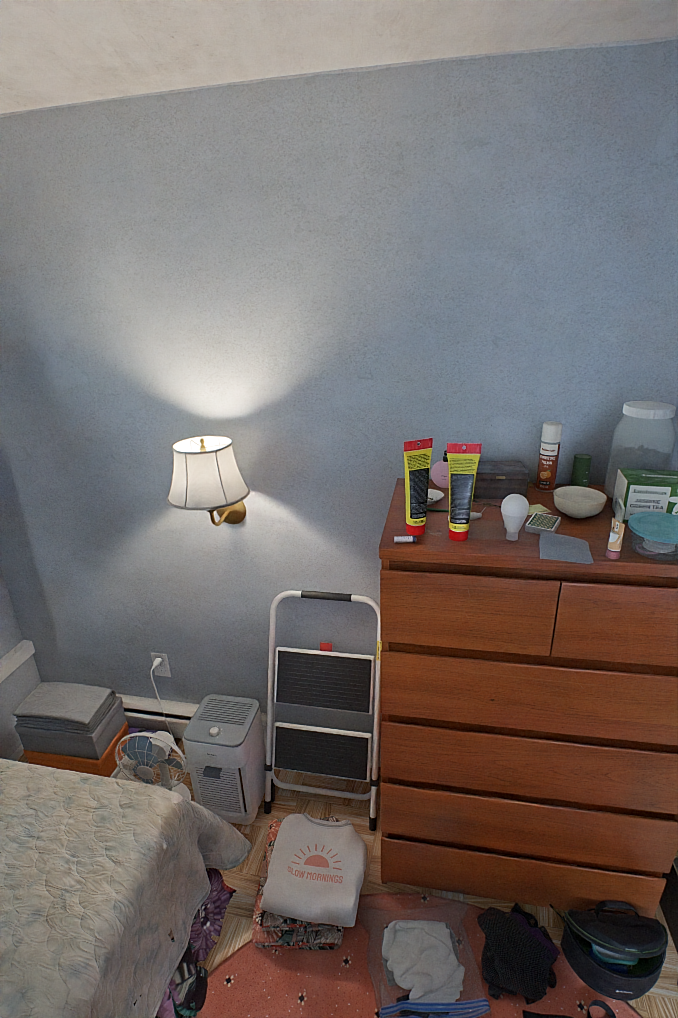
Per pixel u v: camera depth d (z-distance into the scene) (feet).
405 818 4.945
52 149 4.836
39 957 3.516
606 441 4.880
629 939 4.351
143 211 4.895
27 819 4.500
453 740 4.471
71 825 4.443
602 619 3.782
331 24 3.454
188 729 5.900
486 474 4.626
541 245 4.385
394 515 4.442
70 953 3.537
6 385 5.890
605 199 4.175
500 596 3.869
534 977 4.495
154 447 5.823
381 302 4.802
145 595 6.653
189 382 5.455
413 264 4.631
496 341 4.739
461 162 4.271
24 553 6.785
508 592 3.845
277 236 4.757
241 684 6.911
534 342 4.680
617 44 3.793
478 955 4.843
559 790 4.460
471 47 3.856
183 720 7.114
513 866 4.919
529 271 4.476
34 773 4.949
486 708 4.278
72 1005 3.322
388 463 5.372
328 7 3.237
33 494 6.395
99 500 6.237
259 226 4.754
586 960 4.485
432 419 5.117
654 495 4.023
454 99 4.117
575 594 3.749
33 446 6.130
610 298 4.434
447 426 5.114
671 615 3.668
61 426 5.953
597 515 4.302
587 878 4.798
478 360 4.830
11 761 5.130
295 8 3.235
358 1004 4.529
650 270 4.299
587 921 4.574
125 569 6.557
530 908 5.223
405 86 4.146
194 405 5.541
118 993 3.679
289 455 5.549
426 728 4.479
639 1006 4.435
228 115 4.461
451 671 4.205
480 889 5.130
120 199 4.893
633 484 4.034
